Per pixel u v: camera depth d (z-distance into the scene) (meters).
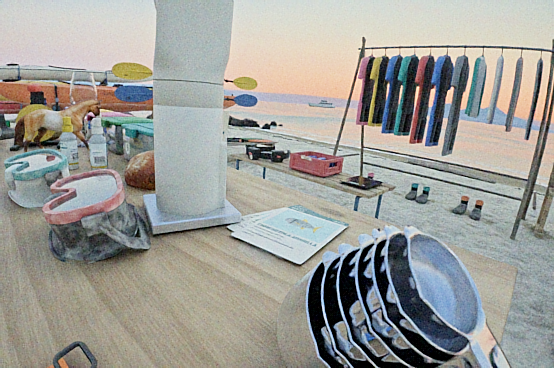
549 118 2.246
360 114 3.330
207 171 0.378
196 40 0.326
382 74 3.144
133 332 0.204
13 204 0.397
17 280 0.237
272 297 0.260
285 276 0.293
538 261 1.846
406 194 3.155
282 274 0.296
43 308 0.211
